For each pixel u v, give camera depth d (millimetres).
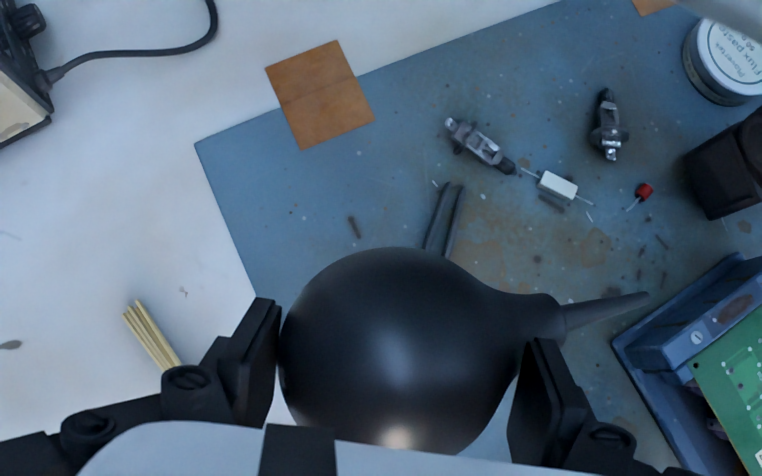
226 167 388
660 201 405
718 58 398
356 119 399
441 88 406
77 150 385
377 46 410
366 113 400
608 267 395
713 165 362
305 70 403
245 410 145
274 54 405
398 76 406
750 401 331
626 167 407
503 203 397
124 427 124
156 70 397
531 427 159
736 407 330
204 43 398
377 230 389
